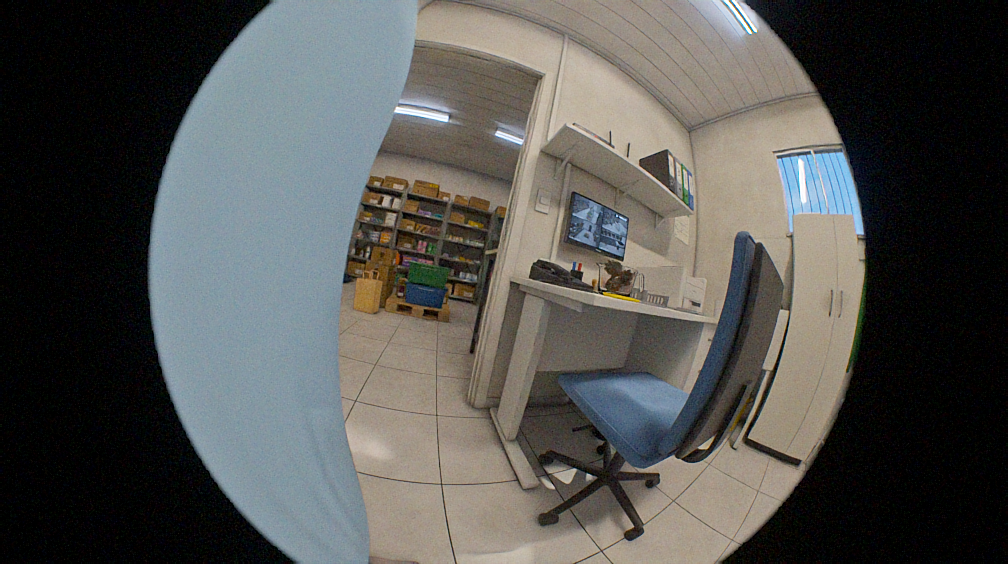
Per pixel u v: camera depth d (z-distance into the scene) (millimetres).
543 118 1024
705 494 273
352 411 658
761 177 838
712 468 406
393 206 3787
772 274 194
